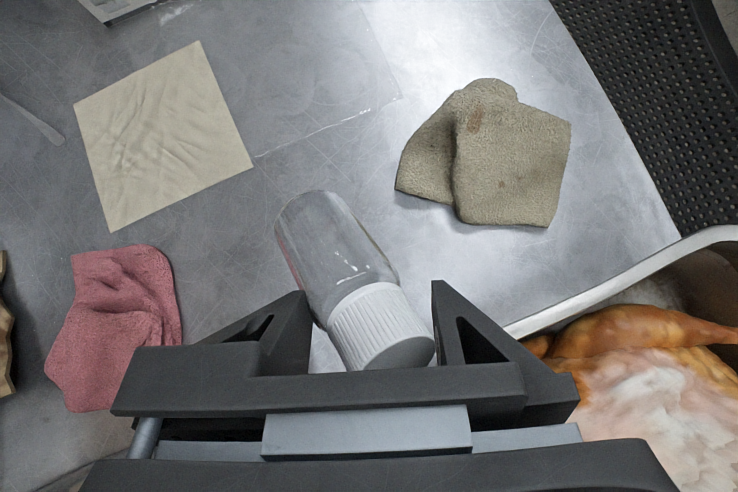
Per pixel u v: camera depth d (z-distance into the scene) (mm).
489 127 381
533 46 446
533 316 309
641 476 59
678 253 309
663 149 1217
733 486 258
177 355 86
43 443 418
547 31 448
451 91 444
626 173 419
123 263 416
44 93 478
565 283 408
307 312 134
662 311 317
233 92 460
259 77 461
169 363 85
